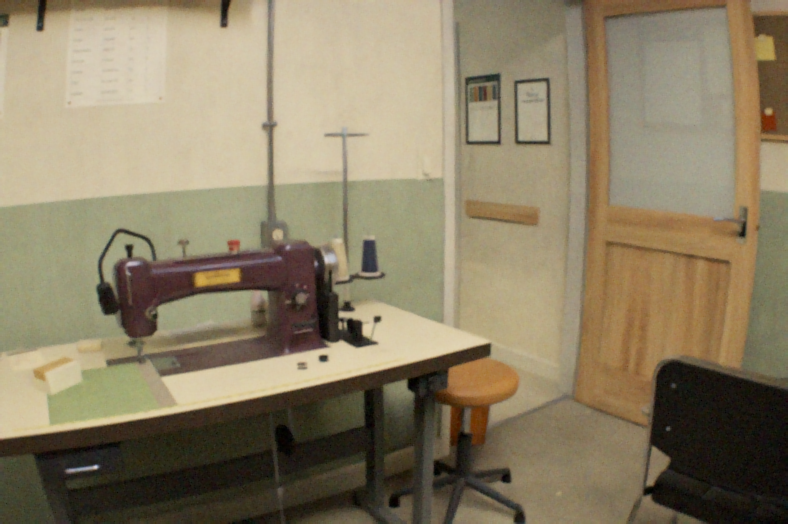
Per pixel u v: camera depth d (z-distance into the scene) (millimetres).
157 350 1394
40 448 889
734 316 2030
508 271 3354
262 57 1682
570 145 2740
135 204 1539
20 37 1259
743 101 1884
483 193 3463
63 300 1451
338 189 1897
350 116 1882
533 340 3231
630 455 2202
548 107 2937
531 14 2940
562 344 2916
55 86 1349
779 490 920
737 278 2009
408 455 2213
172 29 1511
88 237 1473
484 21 3254
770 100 1880
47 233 1402
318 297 1500
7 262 1342
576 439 2401
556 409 2732
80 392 1093
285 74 1733
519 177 3199
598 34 2429
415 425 1608
